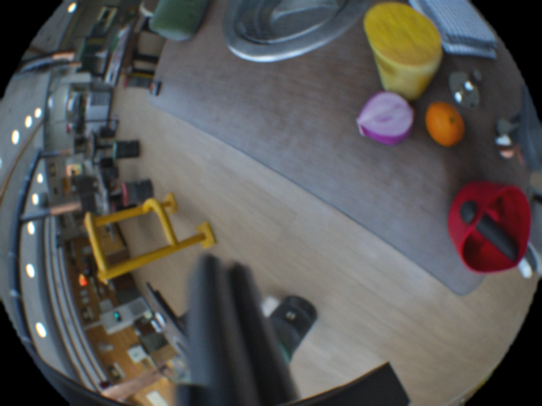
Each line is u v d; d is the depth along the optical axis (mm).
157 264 2949
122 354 3090
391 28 98
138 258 1171
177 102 515
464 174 167
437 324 672
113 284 4613
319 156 301
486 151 133
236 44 346
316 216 1088
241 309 56
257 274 1460
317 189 313
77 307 3285
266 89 332
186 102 486
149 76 1907
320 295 1156
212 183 1574
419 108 192
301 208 1137
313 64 269
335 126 275
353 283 1009
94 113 3857
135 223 3370
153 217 2580
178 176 1899
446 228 195
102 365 2335
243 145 388
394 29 97
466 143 156
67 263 4194
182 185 1877
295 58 284
